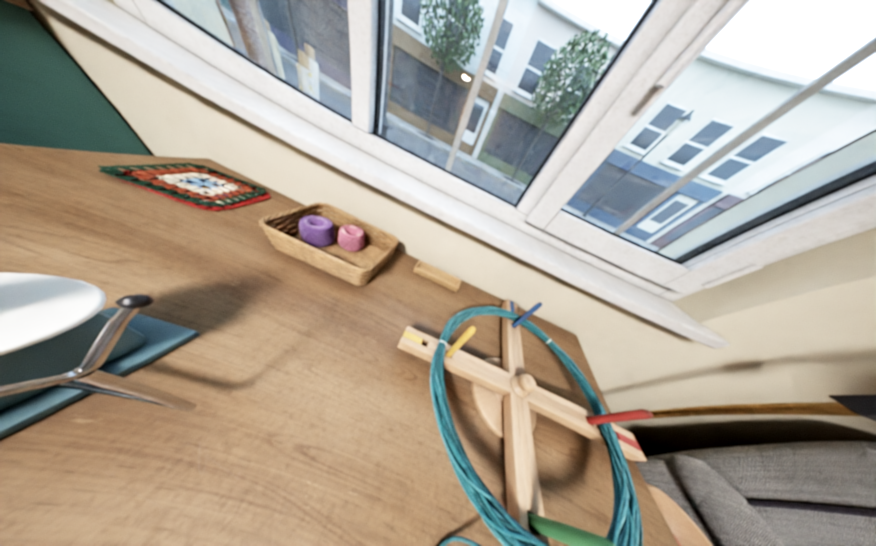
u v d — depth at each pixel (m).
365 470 0.261
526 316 0.454
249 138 0.548
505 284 0.626
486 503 0.227
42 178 0.406
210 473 0.227
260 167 0.595
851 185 0.422
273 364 0.304
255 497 0.225
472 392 0.385
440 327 0.473
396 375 0.356
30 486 0.210
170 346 0.278
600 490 0.356
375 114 0.524
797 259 0.481
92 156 0.475
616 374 0.756
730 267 0.501
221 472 0.229
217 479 0.226
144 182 0.454
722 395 0.681
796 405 0.472
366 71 0.457
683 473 0.694
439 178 0.553
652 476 0.766
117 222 0.387
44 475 0.213
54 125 0.563
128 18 0.518
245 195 0.539
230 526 0.213
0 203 0.359
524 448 0.298
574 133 0.428
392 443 0.288
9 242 0.326
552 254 0.536
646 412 0.309
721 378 0.639
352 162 0.468
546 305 0.636
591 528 0.316
